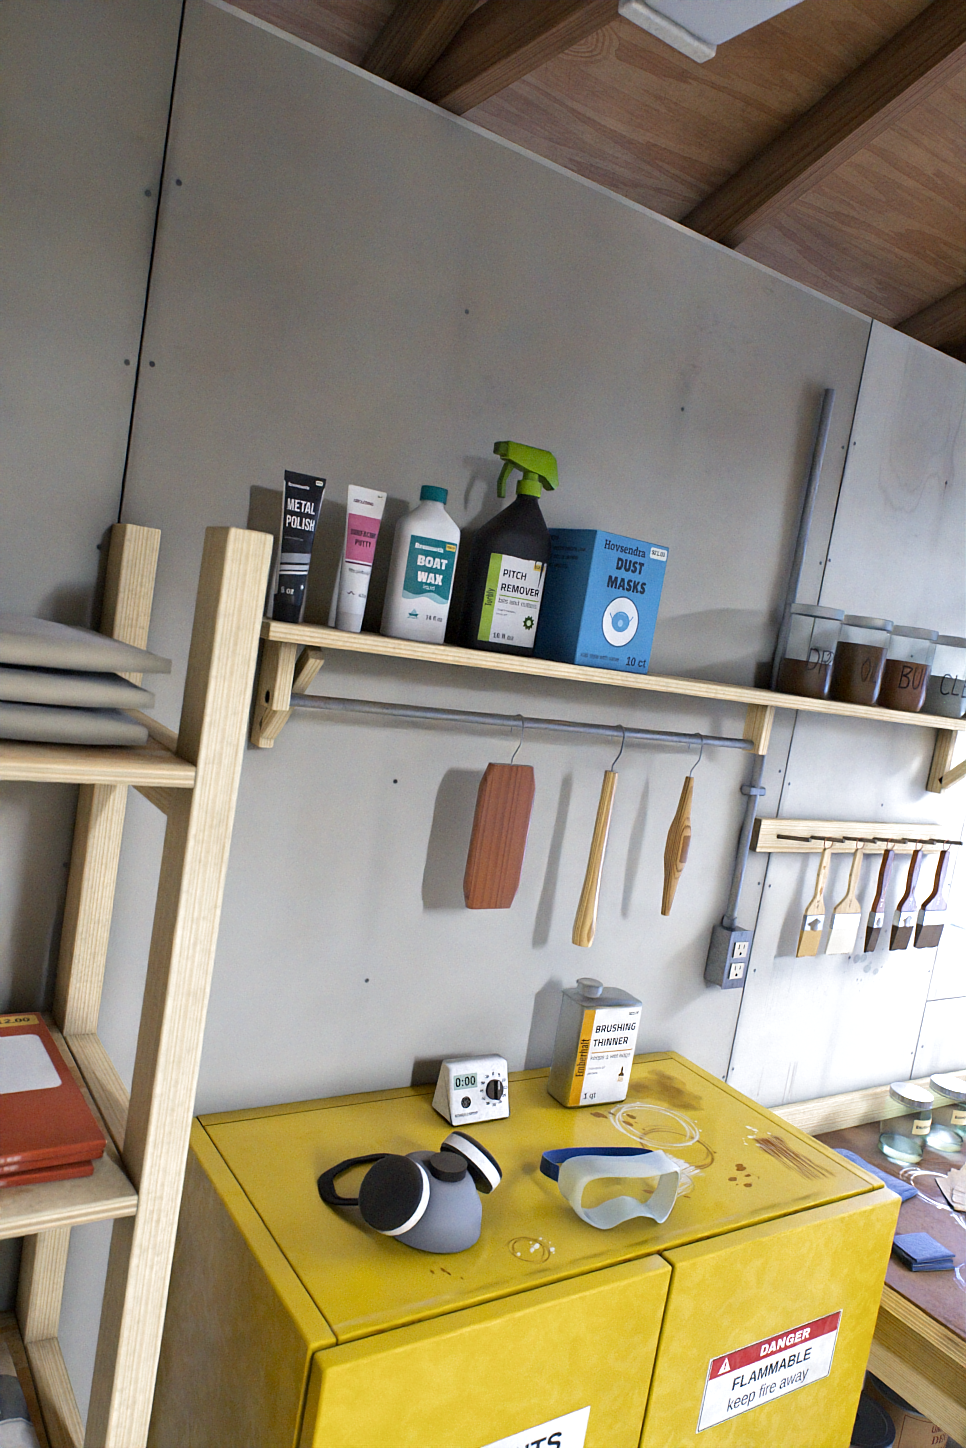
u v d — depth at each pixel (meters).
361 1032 1.457
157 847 1.250
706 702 1.720
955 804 2.176
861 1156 2.005
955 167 1.650
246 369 1.210
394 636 1.257
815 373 1.728
